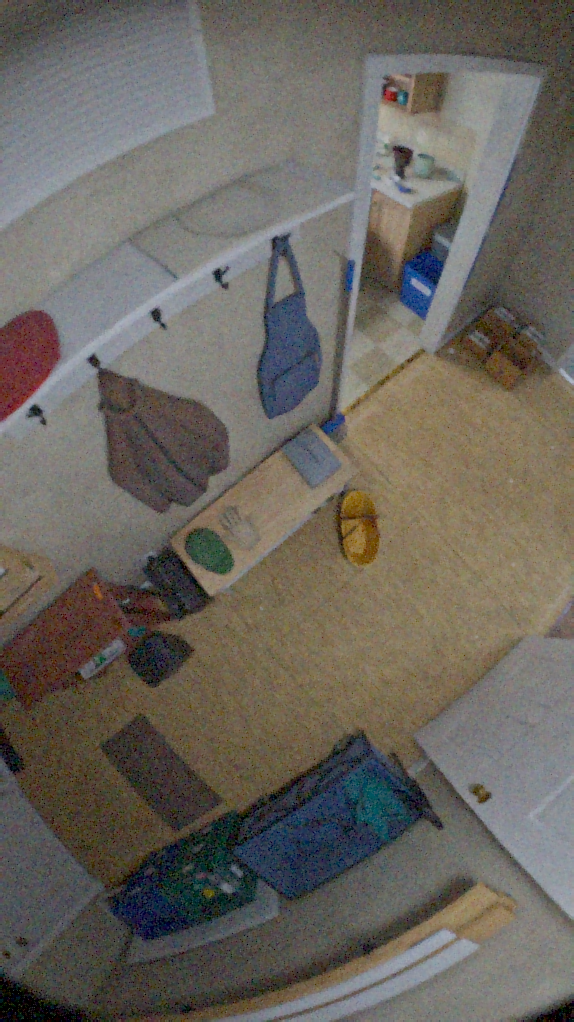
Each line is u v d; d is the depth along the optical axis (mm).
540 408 2545
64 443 870
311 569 2206
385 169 2174
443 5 419
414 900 788
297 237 884
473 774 1158
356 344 2718
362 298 2873
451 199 2233
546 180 1587
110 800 1677
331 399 2005
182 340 928
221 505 1875
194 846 1406
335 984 409
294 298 1035
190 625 2098
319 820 1444
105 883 1399
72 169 404
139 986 574
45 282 533
